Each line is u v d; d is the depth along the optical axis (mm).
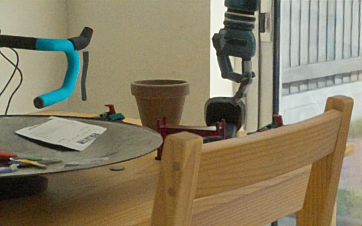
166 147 931
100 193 1348
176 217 937
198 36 2538
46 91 2792
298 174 1565
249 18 1757
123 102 2728
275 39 2548
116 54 2725
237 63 2603
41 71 2769
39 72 2763
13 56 2679
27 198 1318
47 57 2783
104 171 1493
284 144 1058
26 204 1284
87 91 2811
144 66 2665
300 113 4920
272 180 1492
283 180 1523
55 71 2813
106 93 2765
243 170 1006
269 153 1036
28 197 1323
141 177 1451
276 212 1571
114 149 1386
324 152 1174
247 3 1747
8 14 2651
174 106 1794
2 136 1525
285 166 1076
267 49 2562
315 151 1140
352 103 1219
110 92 2755
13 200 1306
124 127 1494
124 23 2693
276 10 2539
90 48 2784
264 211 1537
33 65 2742
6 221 1198
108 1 2720
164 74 2624
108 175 1465
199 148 939
